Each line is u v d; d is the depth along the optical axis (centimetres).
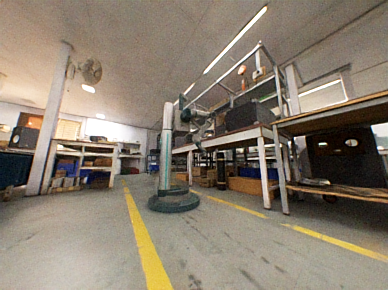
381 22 142.3
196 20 140.8
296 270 39.6
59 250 48.6
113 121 470.9
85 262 42.6
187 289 33.5
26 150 287.8
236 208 95.9
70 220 74.6
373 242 54.1
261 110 120.5
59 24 145.2
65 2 125.5
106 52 181.3
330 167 108.7
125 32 153.8
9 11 133.0
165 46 171.9
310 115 77.9
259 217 79.6
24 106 344.4
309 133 115.5
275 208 96.1
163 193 99.5
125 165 483.9
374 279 36.6
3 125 304.3
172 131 115.6
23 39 162.7
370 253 47.3
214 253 47.1
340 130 105.9
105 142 179.7
